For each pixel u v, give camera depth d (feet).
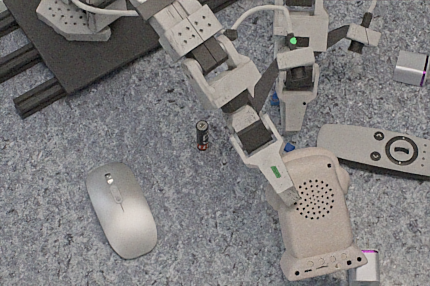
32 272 3.849
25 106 4.084
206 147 4.049
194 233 3.917
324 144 4.010
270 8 3.525
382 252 3.881
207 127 3.934
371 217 3.944
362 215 3.948
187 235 3.913
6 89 4.196
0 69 4.160
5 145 4.084
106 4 3.939
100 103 4.166
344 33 3.911
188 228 3.926
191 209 3.960
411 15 4.350
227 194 3.988
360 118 4.133
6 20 4.263
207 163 4.047
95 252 3.884
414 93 4.183
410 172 3.965
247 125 3.453
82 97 4.179
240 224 3.932
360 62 4.249
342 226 3.488
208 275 3.842
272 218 3.943
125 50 4.174
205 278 3.837
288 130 3.987
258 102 3.501
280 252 3.882
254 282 3.830
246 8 4.367
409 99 4.171
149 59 4.257
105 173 3.958
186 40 3.422
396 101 4.167
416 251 3.882
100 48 4.179
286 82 3.870
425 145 4.006
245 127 3.455
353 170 4.032
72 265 3.861
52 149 4.075
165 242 3.901
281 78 3.867
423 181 4.010
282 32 3.846
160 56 4.264
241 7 4.370
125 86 4.201
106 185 3.923
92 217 3.947
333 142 4.012
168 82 4.209
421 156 3.984
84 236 3.912
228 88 3.467
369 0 4.384
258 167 3.465
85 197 3.984
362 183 4.007
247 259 3.870
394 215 3.947
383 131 4.031
